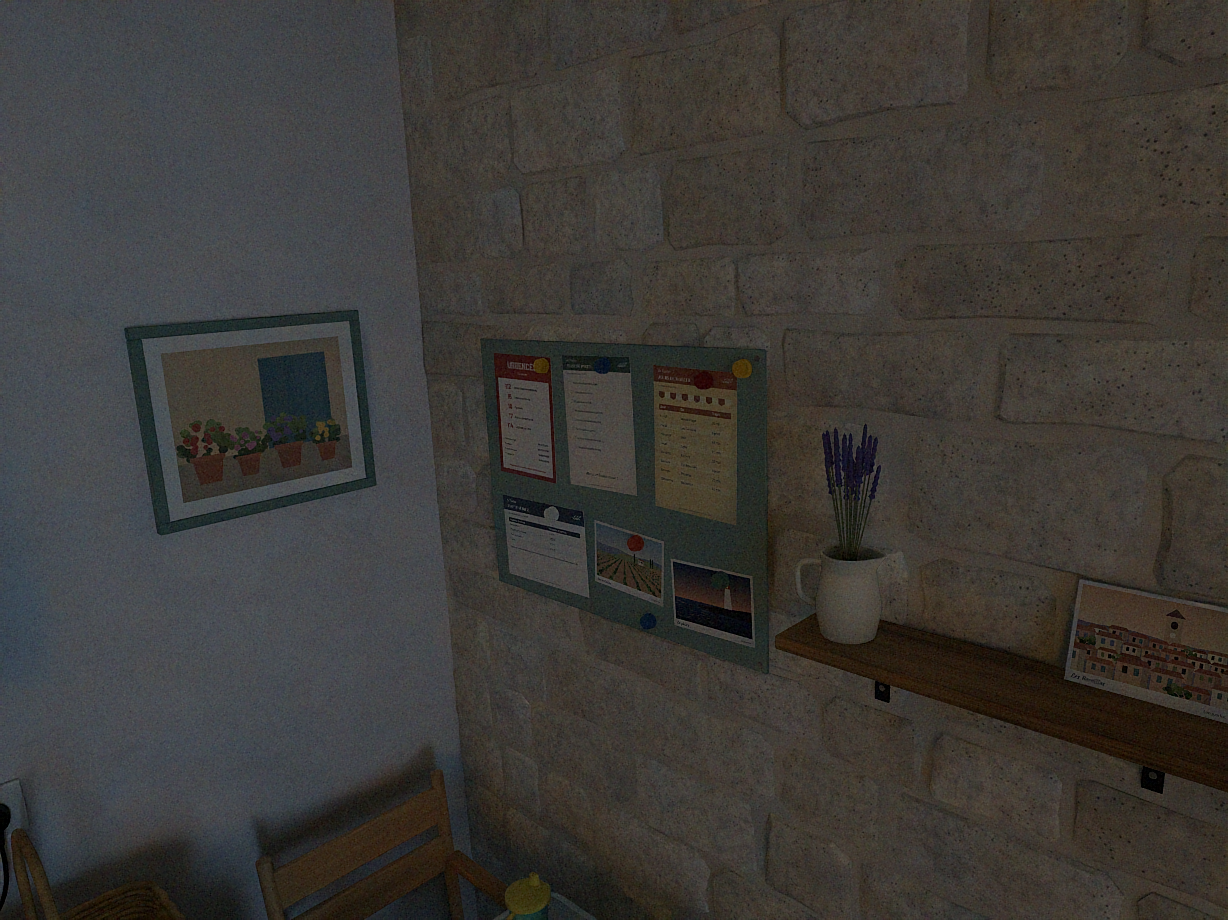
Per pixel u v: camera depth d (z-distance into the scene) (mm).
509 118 1387
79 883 1341
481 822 1841
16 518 1227
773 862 1267
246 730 1511
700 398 1189
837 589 983
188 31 1312
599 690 1477
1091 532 873
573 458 1397
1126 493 846
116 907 1285
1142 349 814
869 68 943
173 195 1326
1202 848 850
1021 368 896
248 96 1388
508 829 1788
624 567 1360
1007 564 950
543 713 1602
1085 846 938
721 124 1096
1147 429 820
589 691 1494
